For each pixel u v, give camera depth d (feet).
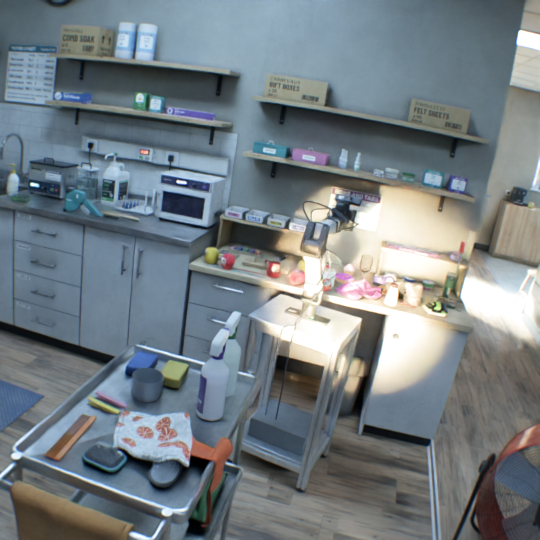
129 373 4.845
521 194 25.063
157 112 9.914
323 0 9.115
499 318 16.921
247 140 10.188
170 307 9.417
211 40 9.789
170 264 9.183
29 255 9.849
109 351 10.003
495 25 8.533
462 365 12.914
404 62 9.111
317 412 7.202
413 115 8.794
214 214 9.992
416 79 9.148
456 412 10.604
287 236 10.539
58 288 9.890
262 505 7.264
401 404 8.947
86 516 2.986
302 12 9.264
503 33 8.539
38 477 6.930
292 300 8.145
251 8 9.446
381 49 9.139
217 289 9.142
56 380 9.412
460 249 8.907
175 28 9.872
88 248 9.486
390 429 9.127
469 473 8.599
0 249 9.987
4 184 11.203
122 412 4.288
